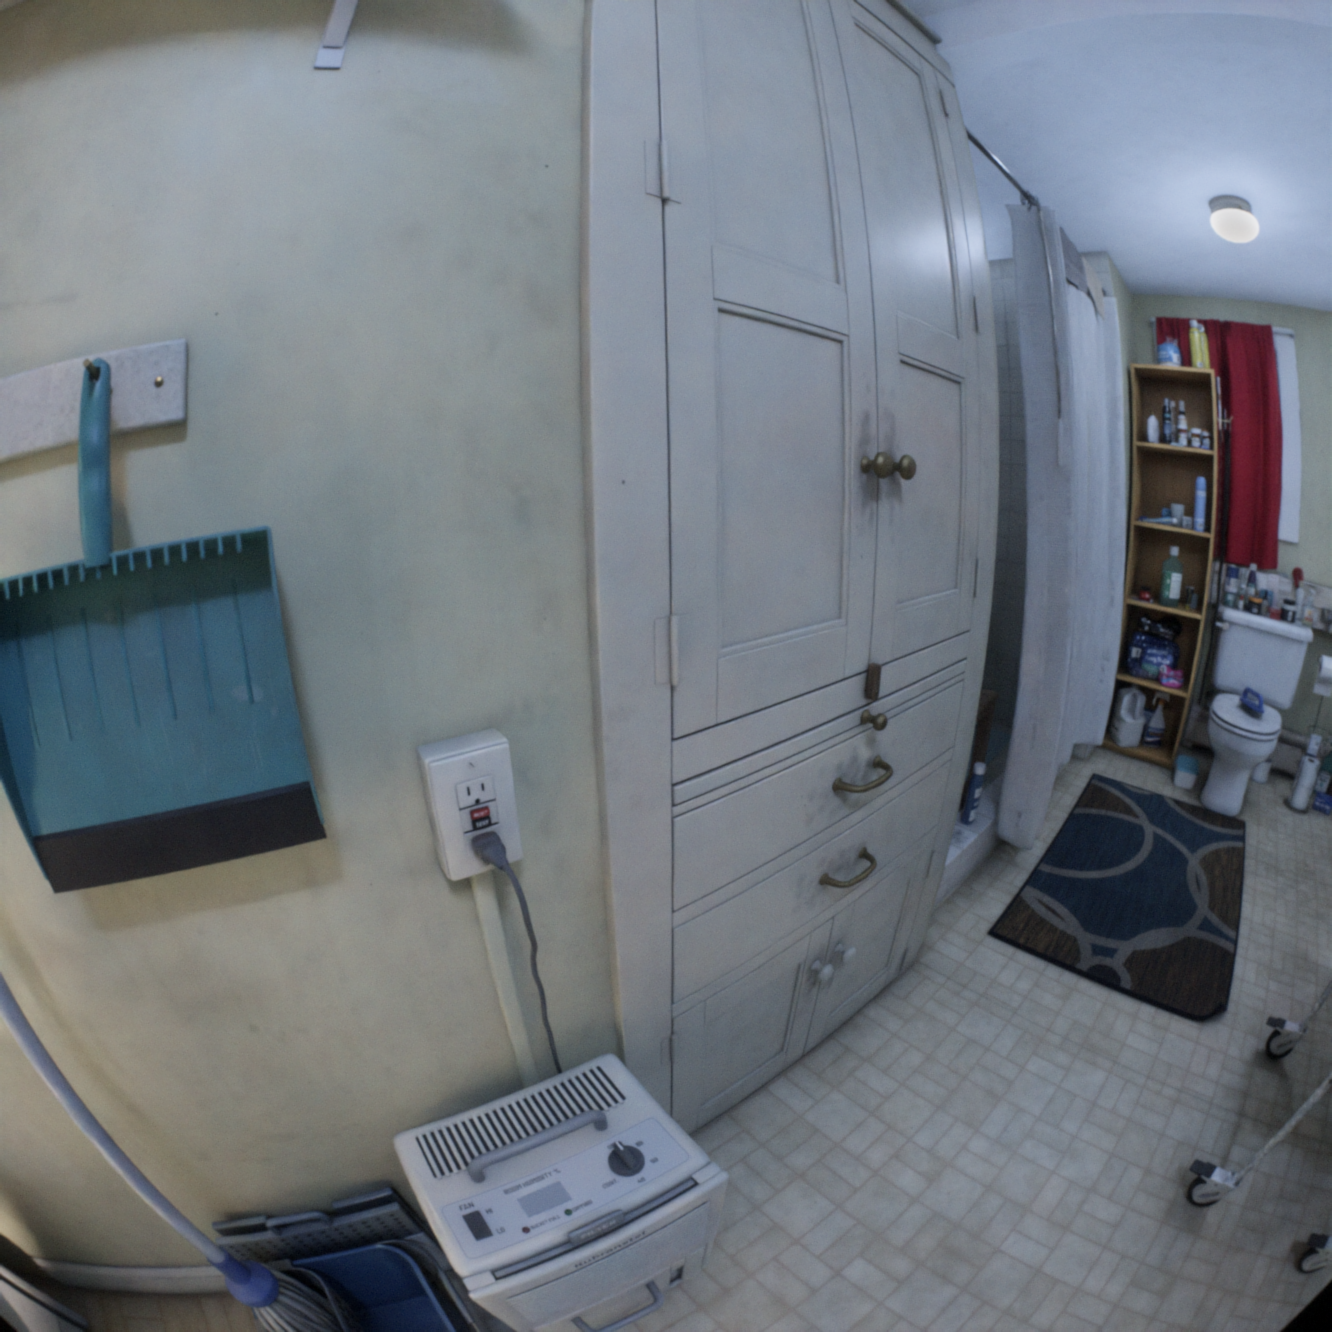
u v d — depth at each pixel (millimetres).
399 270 379
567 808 572
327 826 432
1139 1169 493
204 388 316
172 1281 262
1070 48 527
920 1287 451
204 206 271
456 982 530
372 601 427
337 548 403
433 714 474
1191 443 1752
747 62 491
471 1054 557
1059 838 1630
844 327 647
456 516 454
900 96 663
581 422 501
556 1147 468
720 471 579
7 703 230
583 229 448
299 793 361
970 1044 967
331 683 419
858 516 720
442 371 421
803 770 753
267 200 300
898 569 803
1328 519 1321
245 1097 394
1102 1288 286
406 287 386
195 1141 351
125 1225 253
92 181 201
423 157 358
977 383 874
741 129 510
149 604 301
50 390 230
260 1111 404
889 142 660
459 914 520
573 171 435
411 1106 519
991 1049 936
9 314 194
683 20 422
